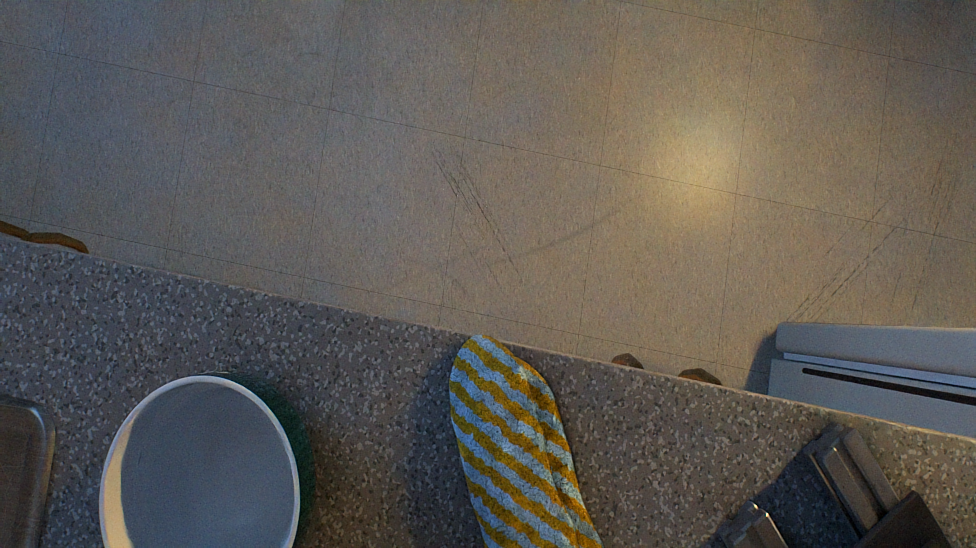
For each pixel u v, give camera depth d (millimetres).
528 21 1400
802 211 1384
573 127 1389
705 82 1396
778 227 1382
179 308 458
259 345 457
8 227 775
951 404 815
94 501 450
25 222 1370
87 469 452
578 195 1382
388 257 1372
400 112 1388
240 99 1387
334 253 1371
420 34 1397
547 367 458
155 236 1370
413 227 1376
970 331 803
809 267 1378
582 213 1380
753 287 1375
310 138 1384
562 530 436
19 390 454
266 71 1390
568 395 457
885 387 687
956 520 454
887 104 1397
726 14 1404
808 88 1397
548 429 447
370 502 452
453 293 1369
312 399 455
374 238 1374
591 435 455
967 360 798
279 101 1387
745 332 1370
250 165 1380
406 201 1378
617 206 1381
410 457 454
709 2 1406
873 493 428
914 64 1402
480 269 1372
